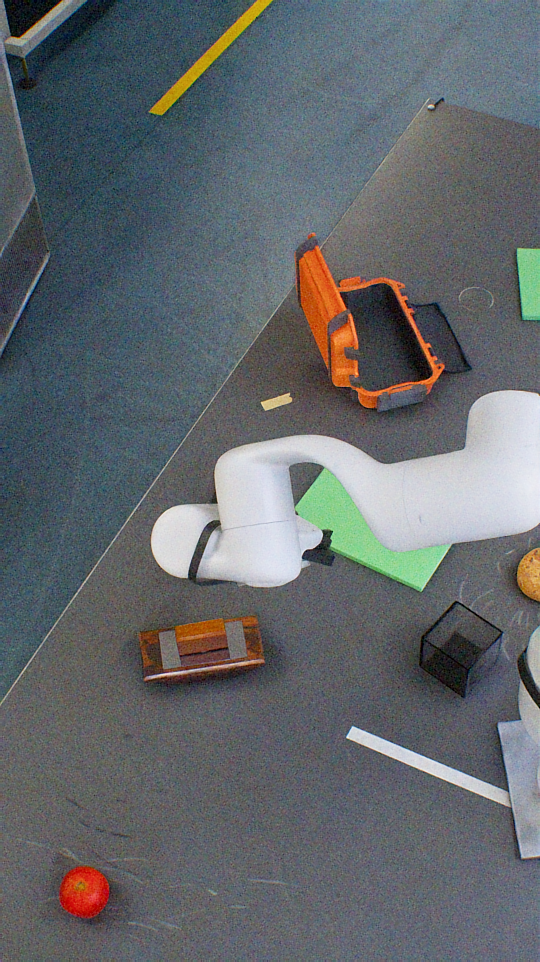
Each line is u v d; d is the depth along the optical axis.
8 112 3.132
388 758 1.700
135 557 1.920
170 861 1.626
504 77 4.033
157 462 3.127
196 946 1.553
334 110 3.954
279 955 1.541
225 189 3.739
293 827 1.647
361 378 2.104
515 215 2.341
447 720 1.730
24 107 4.064
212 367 3.307
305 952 1.542
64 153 3.895
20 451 3.172
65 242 3.636
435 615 1.832
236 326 3.392
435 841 1.623
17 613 2.883
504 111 3.918
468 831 1.629
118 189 3.768
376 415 2.063
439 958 1.527
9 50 4.034
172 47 4.226
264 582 1.294
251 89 4.046
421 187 2.401
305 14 4.313
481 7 4.303
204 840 1.642
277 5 4.360
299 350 2.157
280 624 1.837
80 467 3.131
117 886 1.607
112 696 1.779
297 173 3.768
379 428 2.046
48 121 4.005
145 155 3.862
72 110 4.034
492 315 2.186
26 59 4.242
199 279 3.509
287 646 1.814
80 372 3.322
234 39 4.234
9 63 4.235
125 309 3.454
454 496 1.180
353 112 3.943
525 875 1.586
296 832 1.642
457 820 1.639
